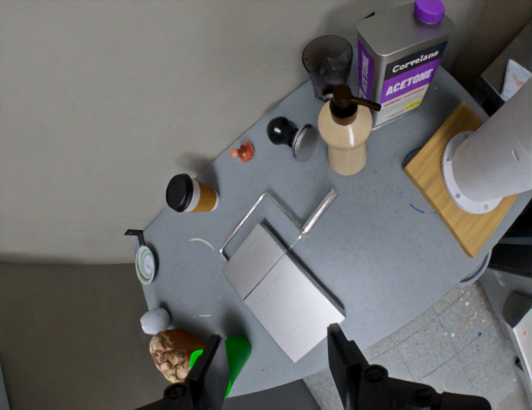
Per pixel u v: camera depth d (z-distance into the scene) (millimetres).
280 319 283
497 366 529
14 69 92
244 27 245
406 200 280
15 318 169
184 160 389
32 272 263
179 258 414
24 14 71
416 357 775
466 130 245
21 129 133
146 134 287
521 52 300
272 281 303
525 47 294
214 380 70
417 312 232
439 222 252
